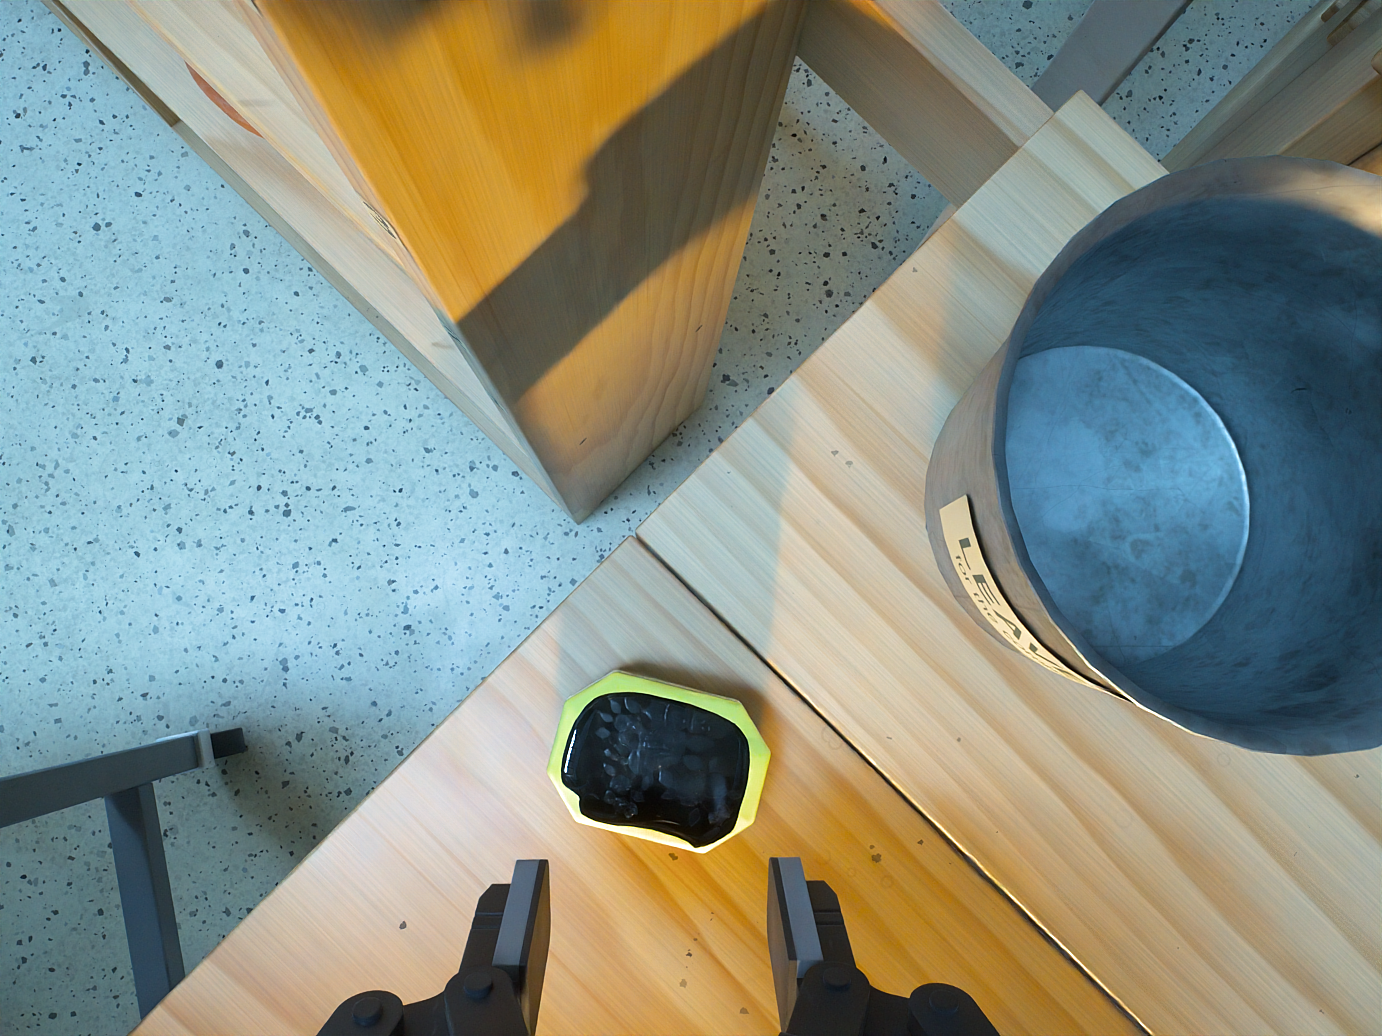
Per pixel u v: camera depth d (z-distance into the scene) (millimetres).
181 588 1041
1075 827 330
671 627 328
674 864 322
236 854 1023
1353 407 291
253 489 1053
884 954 323
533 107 286
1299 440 313
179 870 1019
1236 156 472
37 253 1060
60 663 1029
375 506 1058
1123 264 276
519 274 377
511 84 267
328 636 1045
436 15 220
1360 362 282
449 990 184
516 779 321
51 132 1070
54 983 1004
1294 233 259
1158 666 321
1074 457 336
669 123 377
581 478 847
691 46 338
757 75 412
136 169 1072
